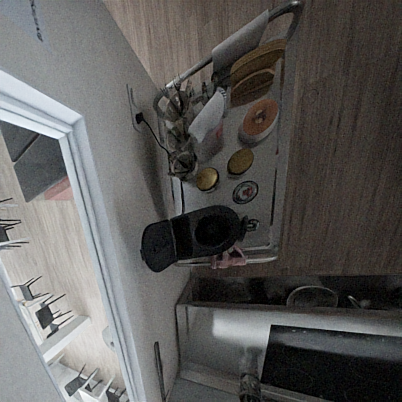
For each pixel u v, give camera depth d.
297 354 0.899
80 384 4.199
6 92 0.322
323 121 0.959
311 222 1.174
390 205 0.939
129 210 0.679
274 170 0.646
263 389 1.105
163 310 1.066
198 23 1.068
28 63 0.319
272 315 0.902
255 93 0.587
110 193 0.569
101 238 0.597
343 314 0.743
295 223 1.227
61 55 0.383
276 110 0.519
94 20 0.475
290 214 1.223
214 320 1.117
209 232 0.716
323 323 0.783
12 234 3.862
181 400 1.226
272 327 0.922
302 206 1.168
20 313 0.329
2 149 2.831
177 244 0.759
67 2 0.390
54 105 0.387
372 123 0.864
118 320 0.713
